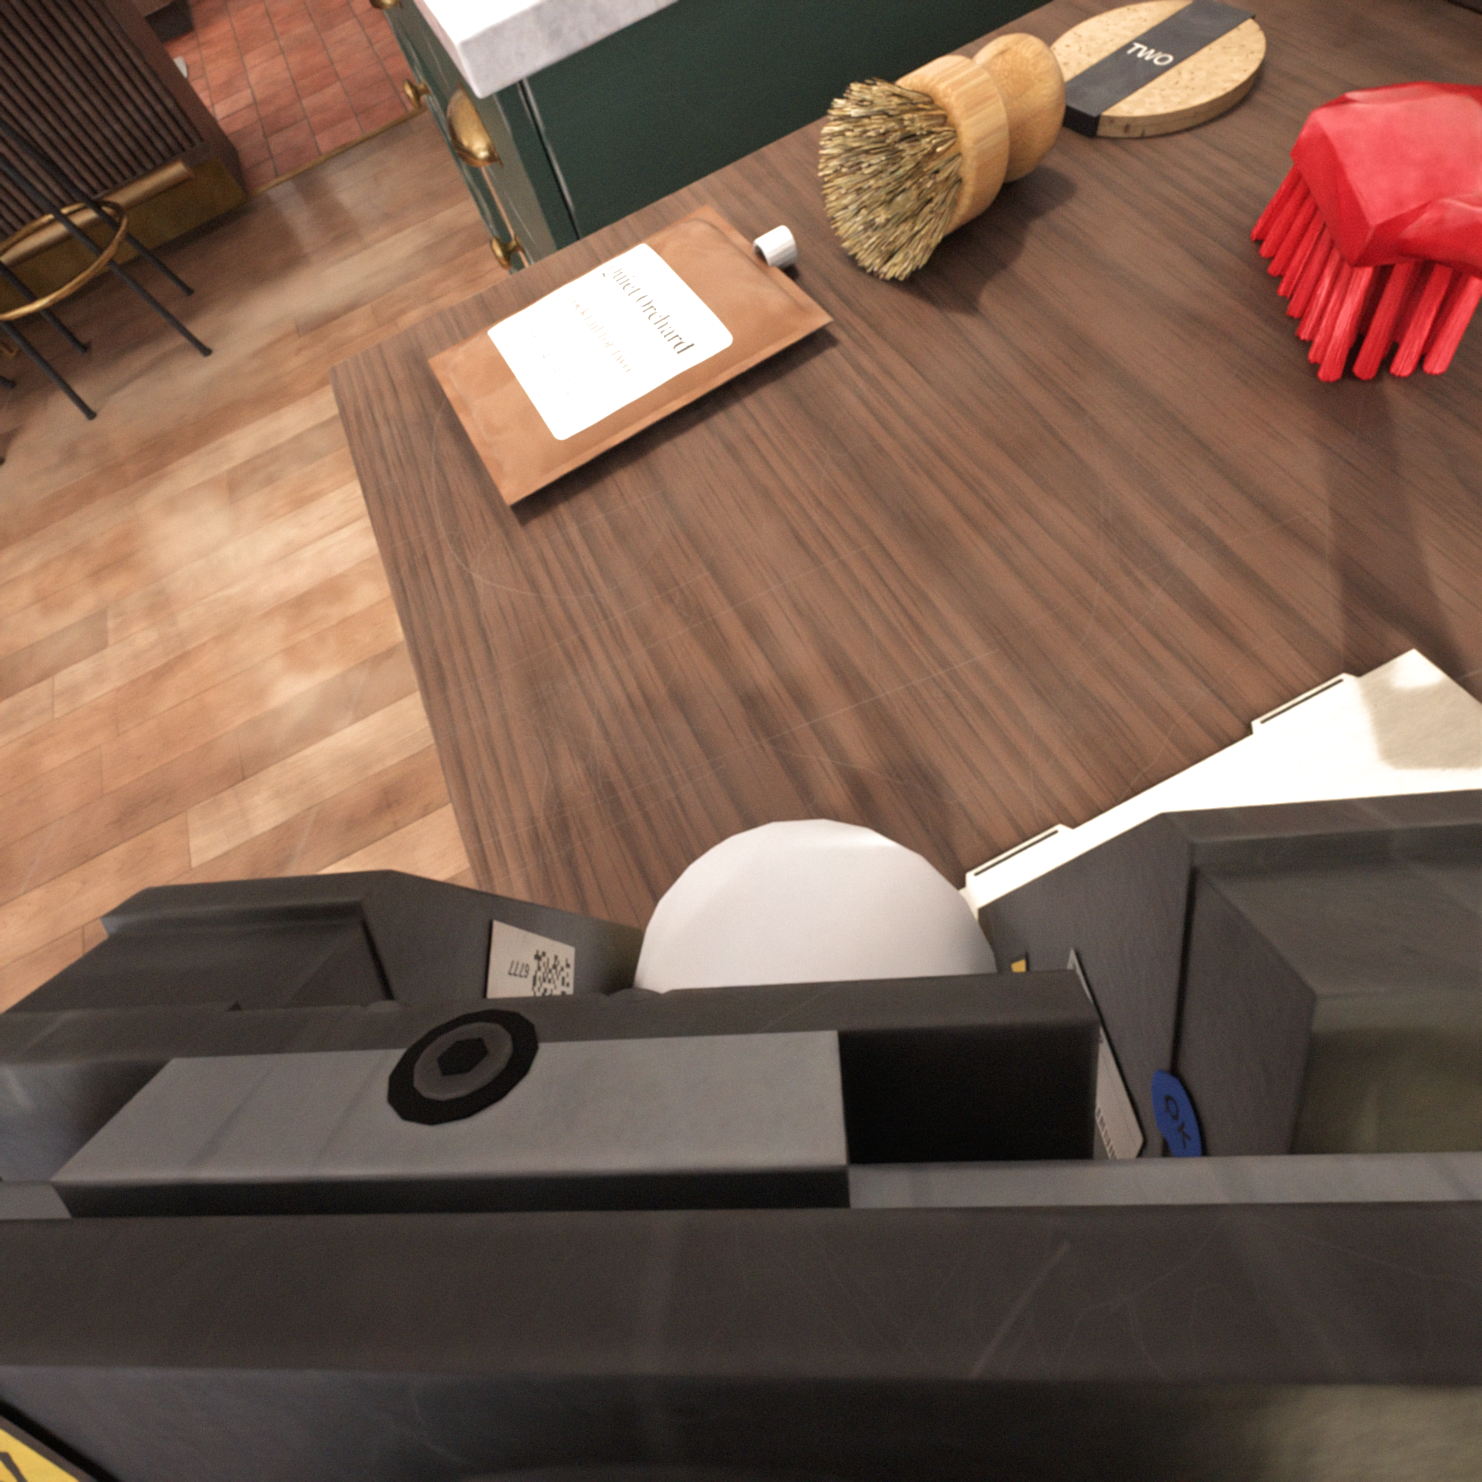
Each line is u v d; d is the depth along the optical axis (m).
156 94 2.105
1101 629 0.228
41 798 1.456
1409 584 0.215
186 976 0.059
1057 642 0.229
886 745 0.226
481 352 0.325
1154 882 0.062
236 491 1.744
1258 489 0.238
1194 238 0.290
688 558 0.273
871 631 0.244
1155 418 0.257
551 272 0.367
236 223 2.318
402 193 2.187
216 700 1.473
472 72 0.426
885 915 0.135
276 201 2.327
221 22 3.113
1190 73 0.320
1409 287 0.235
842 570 0.257
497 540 0.296
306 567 1.584
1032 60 0.285
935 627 0.240
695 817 0.229
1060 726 0.218
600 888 0.225
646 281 0.321
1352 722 0.199
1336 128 0.238
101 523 1.797
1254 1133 0.051
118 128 2.118
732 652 0.252
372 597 1.507
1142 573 0.233
